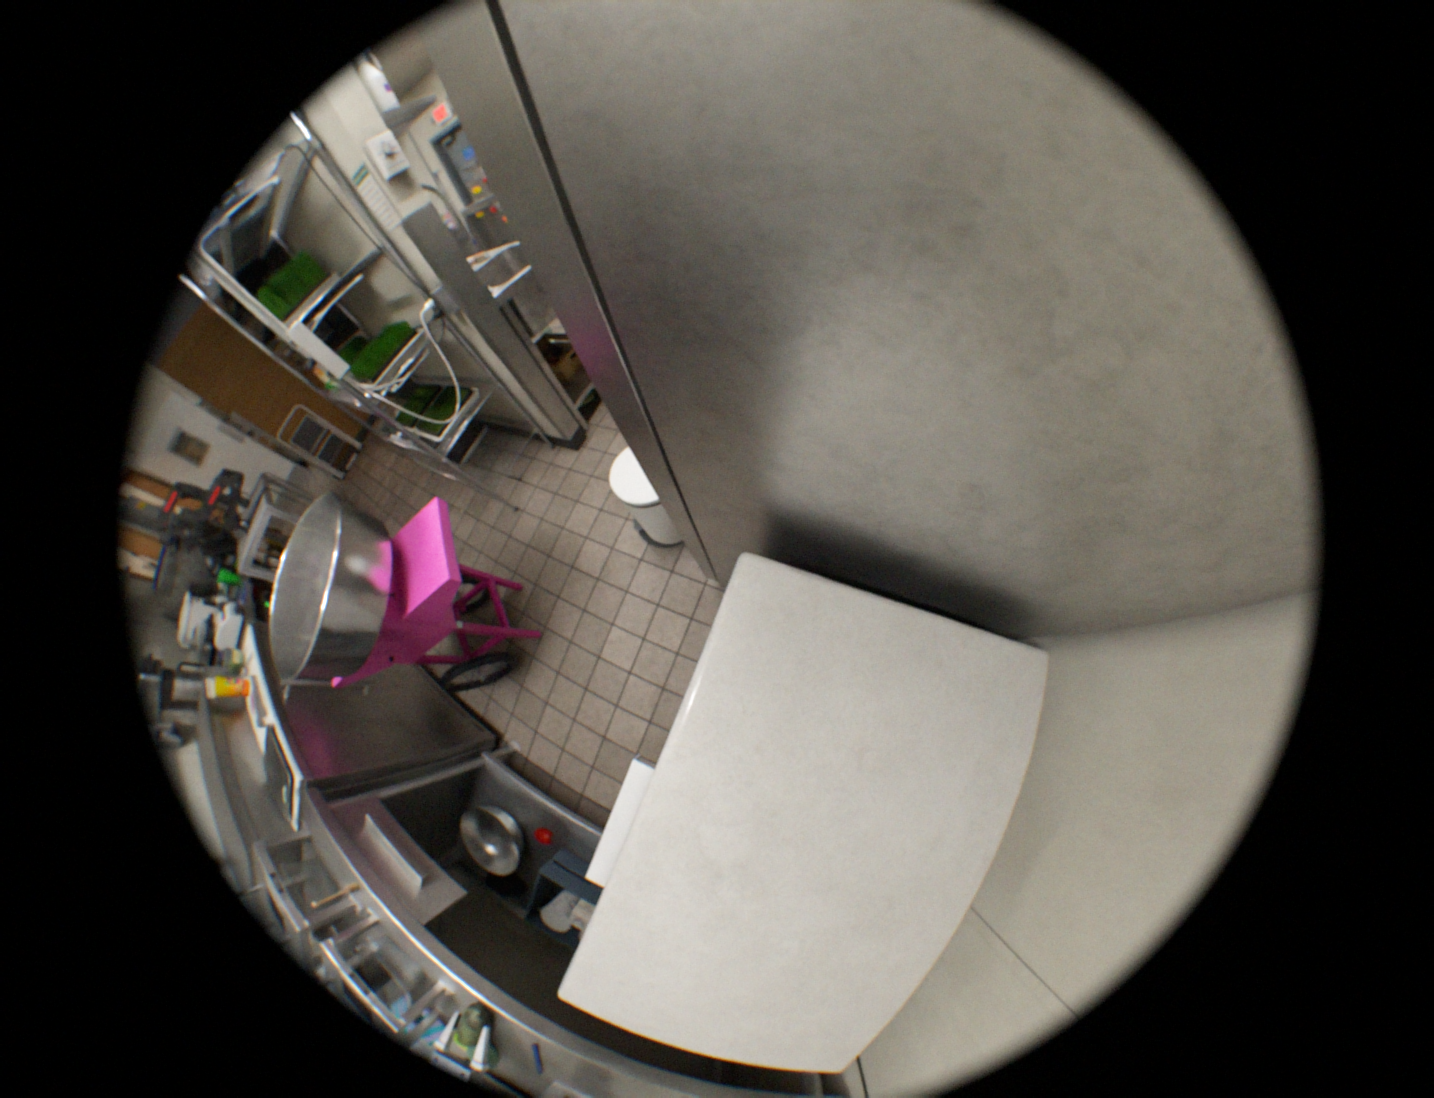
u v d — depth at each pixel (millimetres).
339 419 1700
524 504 1491
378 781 467
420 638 679
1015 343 94
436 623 687
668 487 443
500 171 80
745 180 80
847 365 155
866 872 249
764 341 162
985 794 264
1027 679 312
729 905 247
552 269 146
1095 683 257
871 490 259
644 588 1287
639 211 102
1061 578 229
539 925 504
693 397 235
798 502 336
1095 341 67
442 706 969
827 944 206
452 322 778
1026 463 148
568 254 134
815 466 262
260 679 331
